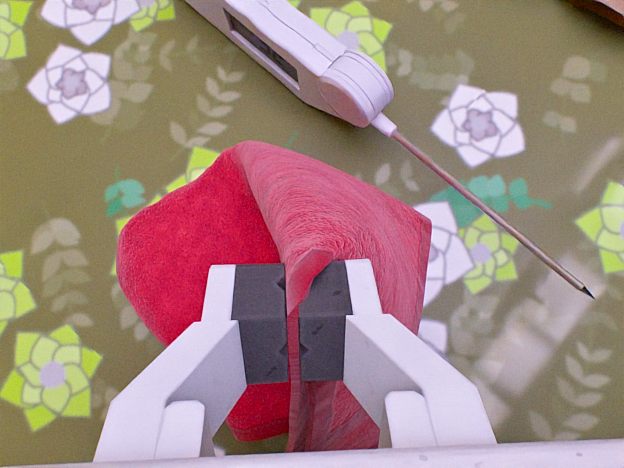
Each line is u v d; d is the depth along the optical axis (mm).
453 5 279
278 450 240
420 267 217
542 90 267
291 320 95
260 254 251
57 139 277
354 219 129
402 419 74
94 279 261
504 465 61
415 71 273
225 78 278
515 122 264
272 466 61
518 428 236
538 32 273
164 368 82
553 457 62
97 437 246
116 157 273
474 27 276
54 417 249
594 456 62
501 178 259
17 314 260
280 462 62
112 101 279
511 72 269
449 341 245
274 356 98
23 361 255
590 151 259
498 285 249
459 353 244
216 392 91
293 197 136
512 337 244
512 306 247
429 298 250
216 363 89
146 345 253
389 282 139
